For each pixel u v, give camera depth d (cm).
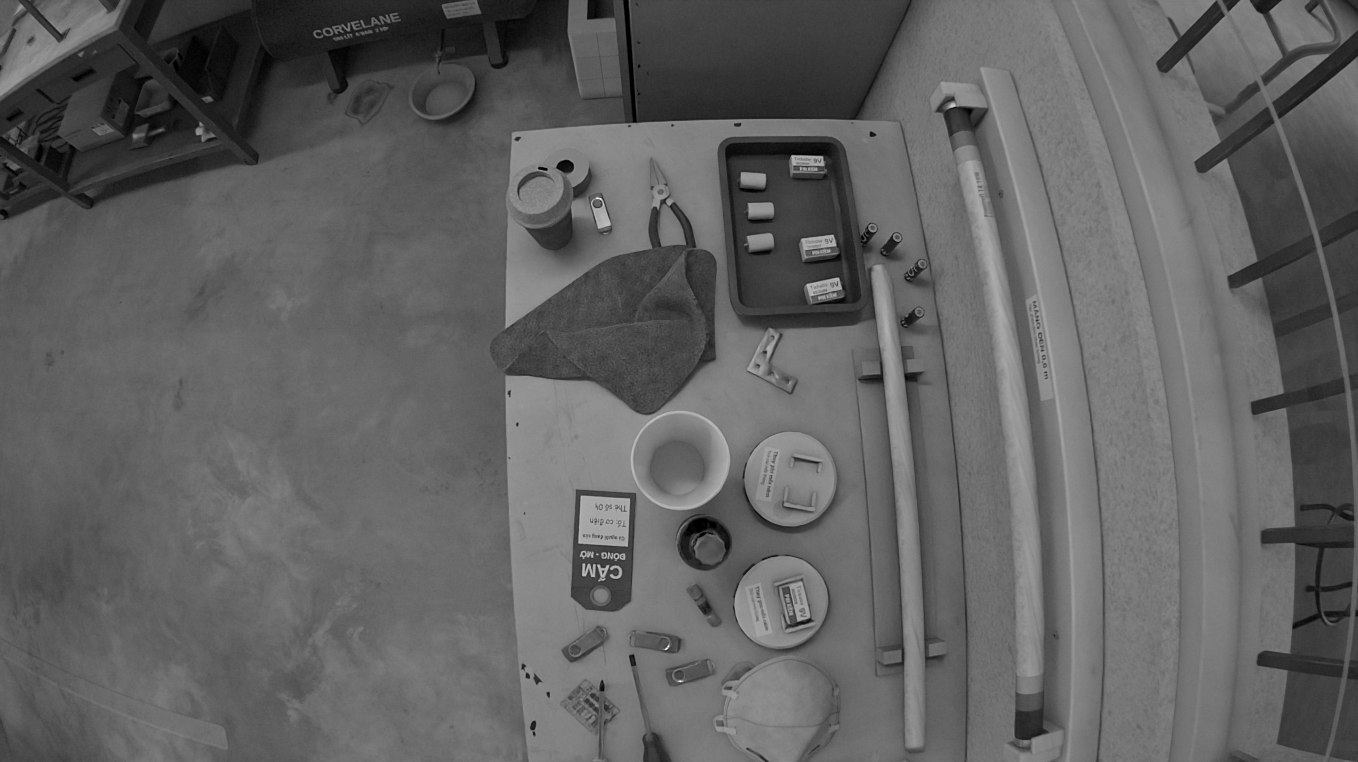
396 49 181.5
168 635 140.1
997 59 56.3
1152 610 37.5
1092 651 42.7
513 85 178.5
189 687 137.0
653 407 74.4
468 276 165.5
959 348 73.1
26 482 145.8
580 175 78.0
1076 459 46.1
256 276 164.2
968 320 70.2
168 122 158.4
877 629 69.3
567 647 68.0
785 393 75.8
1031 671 43.8
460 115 176.0
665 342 73.6
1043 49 47.9
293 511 150.7
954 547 72.3
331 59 166.4
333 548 149.2
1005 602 61.3
